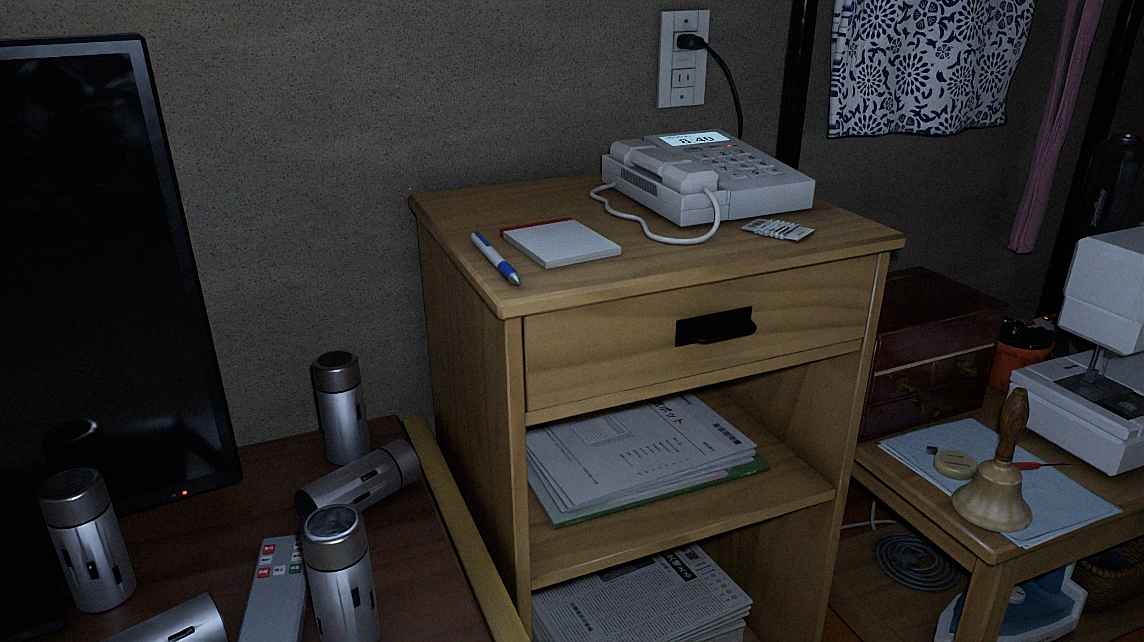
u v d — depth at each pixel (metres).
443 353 0.945
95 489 0.670
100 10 0.781
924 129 1.111
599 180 0.990
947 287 1.080
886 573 1.241
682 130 1.085
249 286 0.944
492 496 0.830
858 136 1.206
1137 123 1.440
